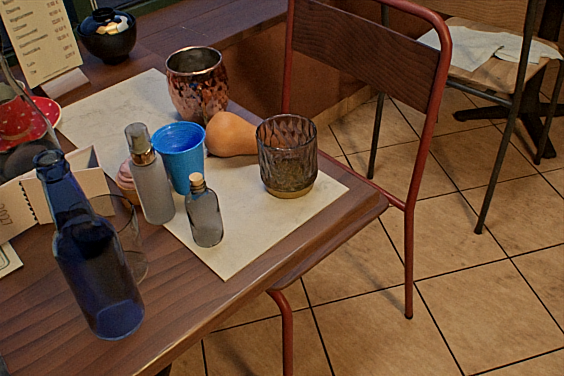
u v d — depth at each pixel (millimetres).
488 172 1879
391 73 1059
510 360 1338
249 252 655
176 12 1499
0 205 657
